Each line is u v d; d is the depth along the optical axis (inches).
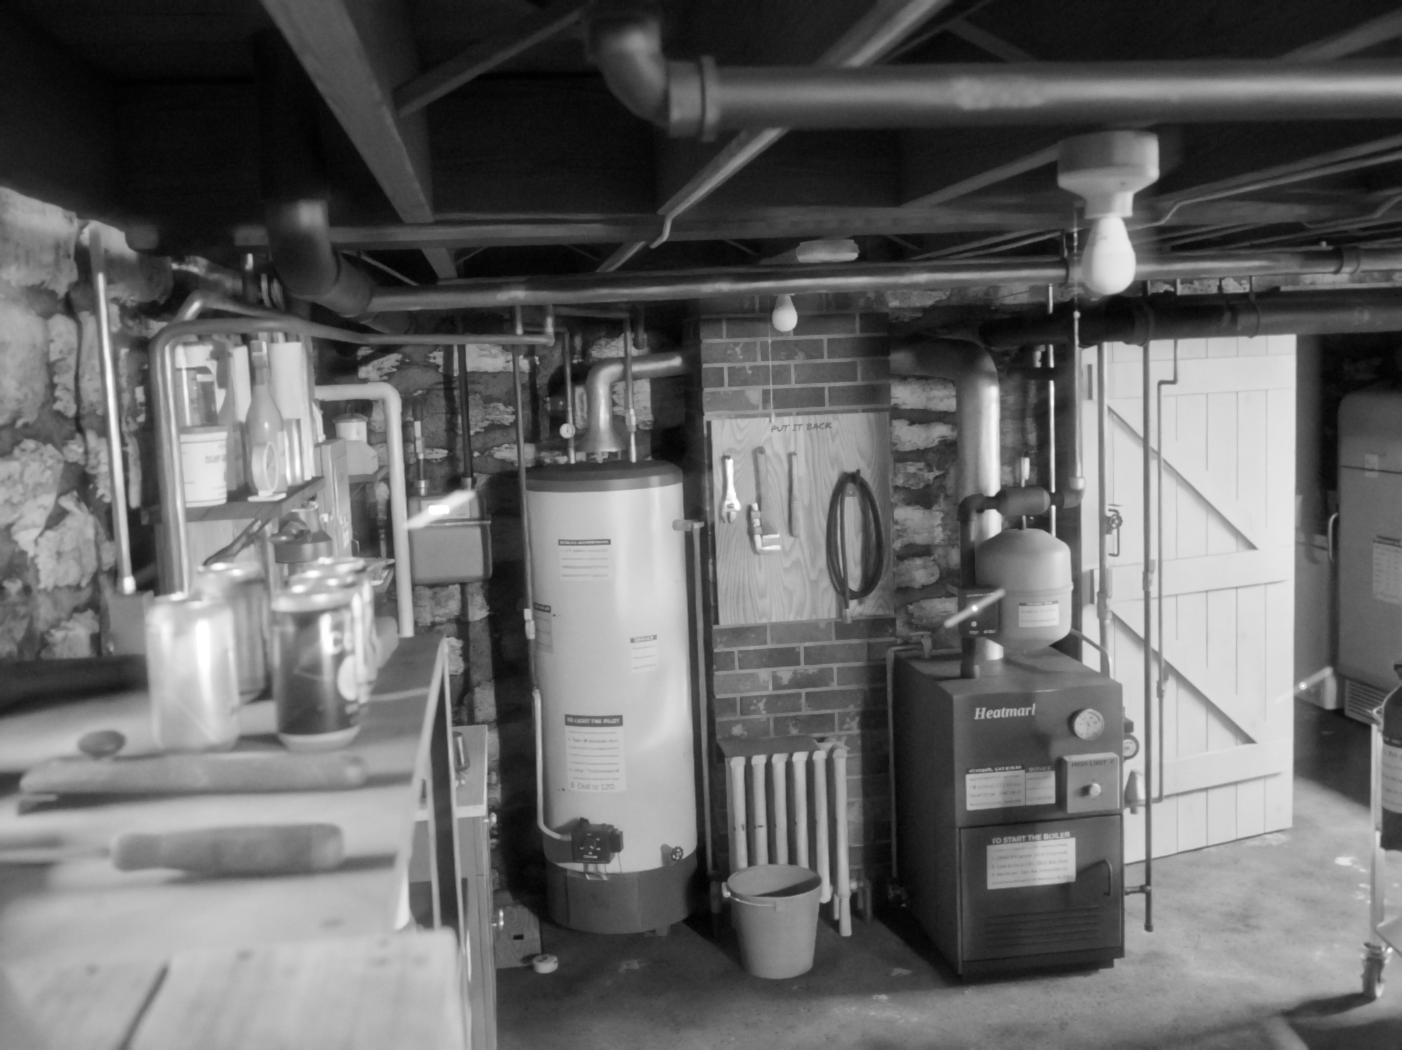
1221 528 199.13
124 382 89.23
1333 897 184.41
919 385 198.30
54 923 31.46
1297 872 193.44
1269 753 205.10
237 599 51.01
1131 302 156.40
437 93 58.08
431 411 190.53
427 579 183.70
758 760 175.28
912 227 100.45
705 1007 160.56
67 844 36.80
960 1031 152.49
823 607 179.89
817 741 183.42
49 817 39.15
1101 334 149.67
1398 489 242.99
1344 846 202.46
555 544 173.78
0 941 30.56
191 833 33.61
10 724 50.06
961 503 165.03
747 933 167.27
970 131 82.69
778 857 176.72
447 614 193.50
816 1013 158.00
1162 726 179.67
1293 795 225.66
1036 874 162.43
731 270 132.05
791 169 96.62
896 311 196.69
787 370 177.83
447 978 24.09
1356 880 189.78
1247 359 197.05
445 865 64.87
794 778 176.26
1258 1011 154.23
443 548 183.43
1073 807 160.34
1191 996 158.38
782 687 182.06
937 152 88.91
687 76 38.19
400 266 192.16
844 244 121.44
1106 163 65.04
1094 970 165.92
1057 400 201.51
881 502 179.41
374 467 166.81
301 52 42.44
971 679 166.40
